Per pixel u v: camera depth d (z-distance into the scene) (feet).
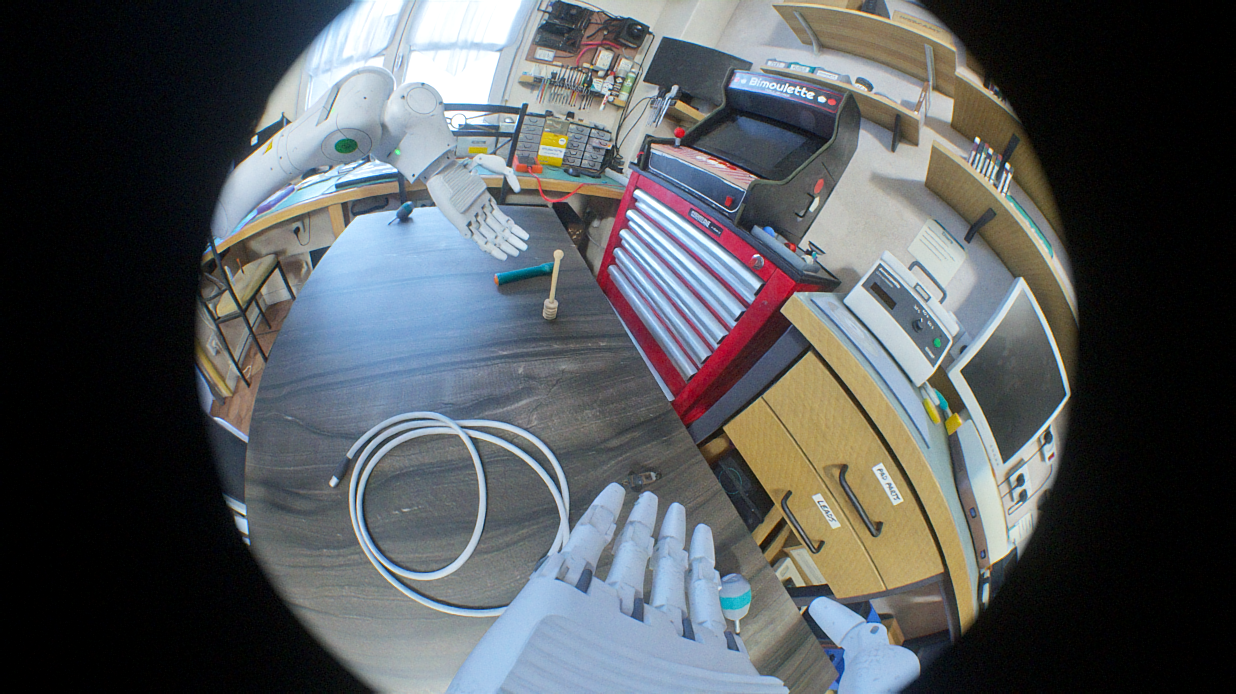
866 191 1.690
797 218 1.927
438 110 0.506
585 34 2.161
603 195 3.162
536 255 1.538
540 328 1.119
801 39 1.246
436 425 0.640
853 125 1.195
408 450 0.550
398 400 0.633
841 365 0.802
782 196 1.588
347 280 0.803
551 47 2.164
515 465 0.681
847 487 0.714
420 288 0.997
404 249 1.135
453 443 0.640
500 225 1.053
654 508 0.381
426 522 0.439
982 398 0.705
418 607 0.242
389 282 0.933
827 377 0.887
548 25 1.711
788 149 1.613
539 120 3.214
